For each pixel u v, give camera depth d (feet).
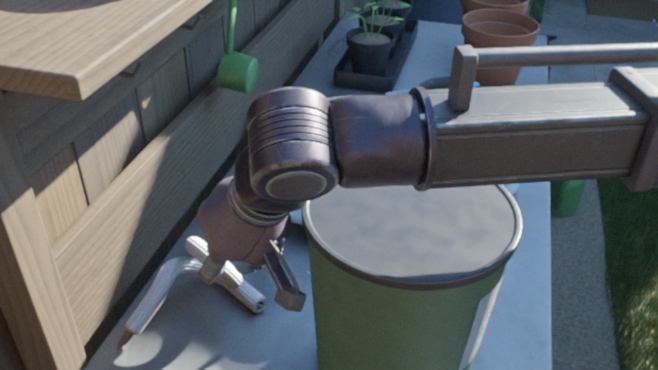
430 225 1.882
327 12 5.011
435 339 1.854
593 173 1.655
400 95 1.594
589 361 5.939
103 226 2.377
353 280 1.766
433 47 4.788
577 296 6.645
